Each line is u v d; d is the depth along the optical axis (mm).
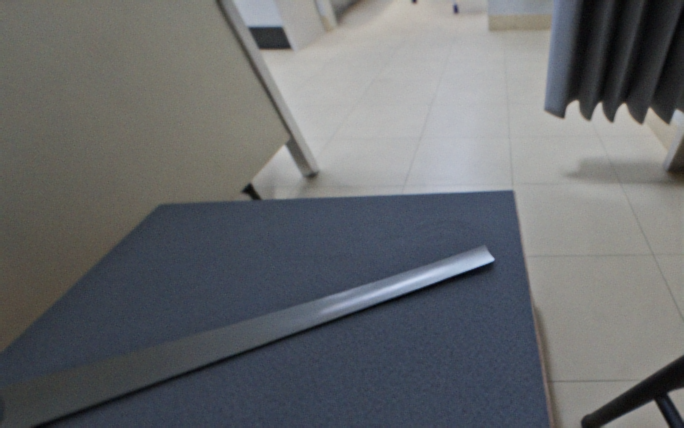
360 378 248
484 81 1296
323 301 289
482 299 299
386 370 253
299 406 234
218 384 246
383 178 822
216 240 355
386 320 284
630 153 903
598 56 606
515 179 817
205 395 240
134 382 245
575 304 555
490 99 1170
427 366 255
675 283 586
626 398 310
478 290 306
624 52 602
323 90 1236
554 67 652
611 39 660
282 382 246
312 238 356
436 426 225
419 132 995
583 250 644
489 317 286
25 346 268
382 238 356
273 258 336
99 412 232
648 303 556
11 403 231
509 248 344
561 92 670
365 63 1459
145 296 303
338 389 243
